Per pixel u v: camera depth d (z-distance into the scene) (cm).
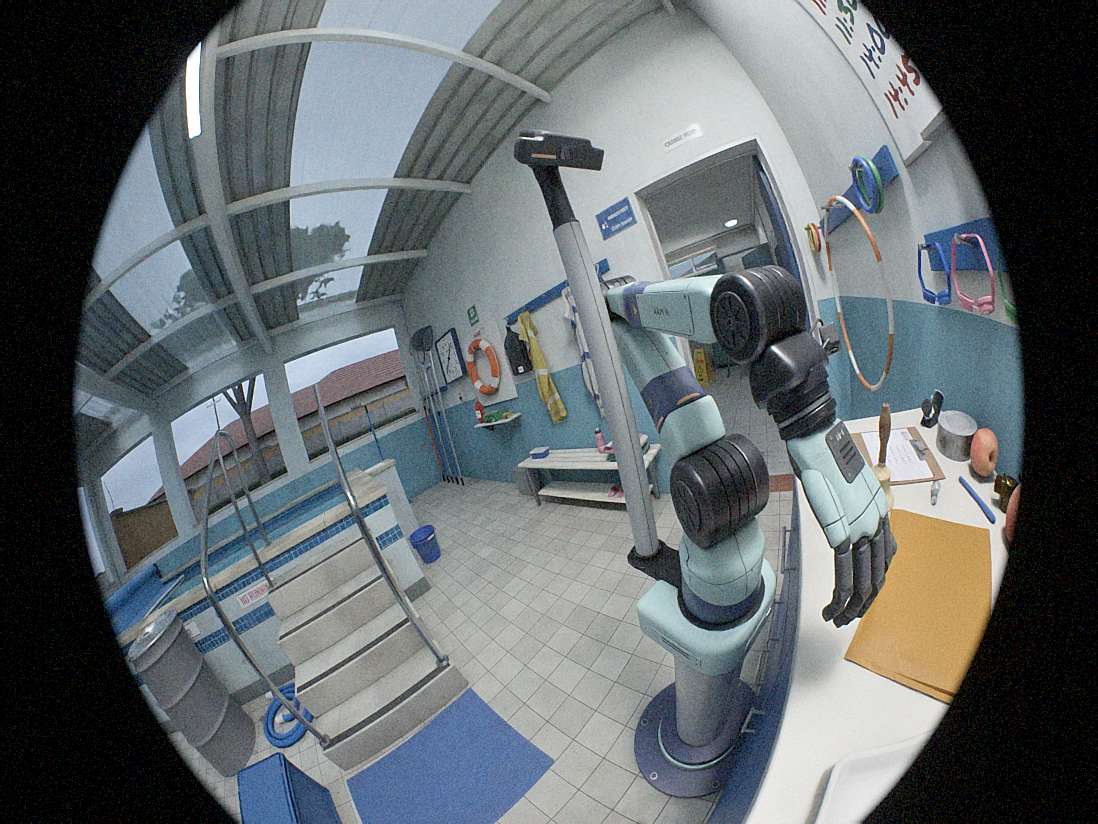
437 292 355.0
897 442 25.6
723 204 314.7
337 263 252.8
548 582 166.8
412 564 184.0
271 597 86.4
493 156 218.7
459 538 260.9
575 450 257.5
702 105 98.6
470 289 303.0
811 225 80.9
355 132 116.2
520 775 54.7
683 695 40.5
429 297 374.3
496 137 196.3
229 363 220.8
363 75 75.1
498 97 149.0
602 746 61.4
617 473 241.0
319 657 82.7
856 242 51.5
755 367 18.5
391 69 82.9
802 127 50.5
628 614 121.4
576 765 56.2
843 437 12.9
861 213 39.2
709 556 31.3
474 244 275.9
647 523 50.1
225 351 206.5
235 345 220.3
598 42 106.0
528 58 117.3
